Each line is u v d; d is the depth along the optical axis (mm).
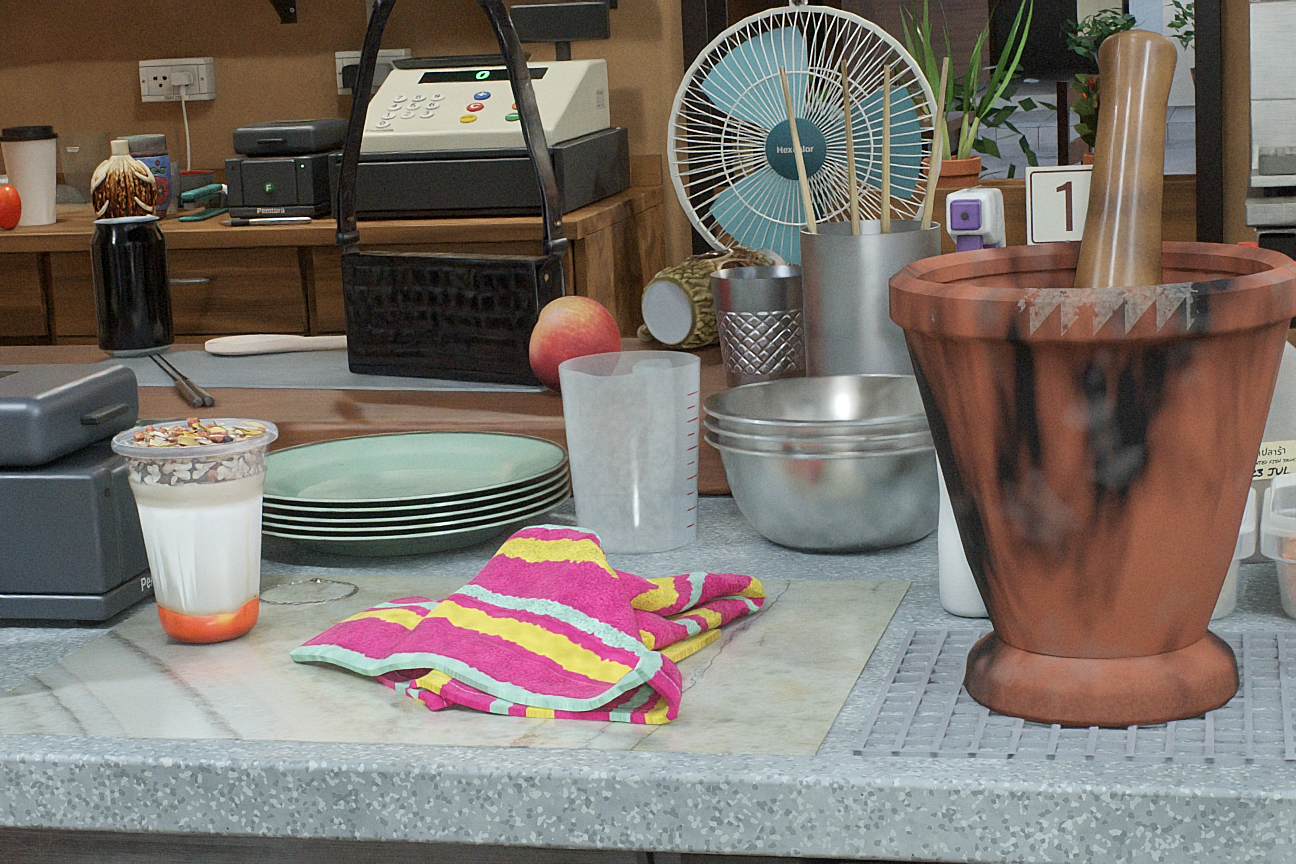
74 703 1351
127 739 1285
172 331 2225
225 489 1427
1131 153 1293
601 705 1267
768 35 3703
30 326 3851
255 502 1450
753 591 1459
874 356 1777
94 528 1492
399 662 1332
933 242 1785
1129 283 1271
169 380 2073
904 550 1607
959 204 1377
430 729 1272
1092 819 1143
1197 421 1177
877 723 1249
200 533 1430
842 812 1171
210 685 1372
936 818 1161
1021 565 1218
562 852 1246
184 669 1407
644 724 1263
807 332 1812
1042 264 1328
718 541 1657
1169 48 1309
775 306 1880
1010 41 3986
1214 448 1189
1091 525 1193
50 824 1272
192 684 1376
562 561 1375
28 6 4332
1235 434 1195
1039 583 1216
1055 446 1181
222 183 4270
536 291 1933
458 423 1834
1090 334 1150
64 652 1461
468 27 4155
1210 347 1164
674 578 1433
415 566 1630
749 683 1325
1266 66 3517
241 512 1440
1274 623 1394
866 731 1227
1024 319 1158
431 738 1257
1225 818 1129
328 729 1281
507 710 1287
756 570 1573
